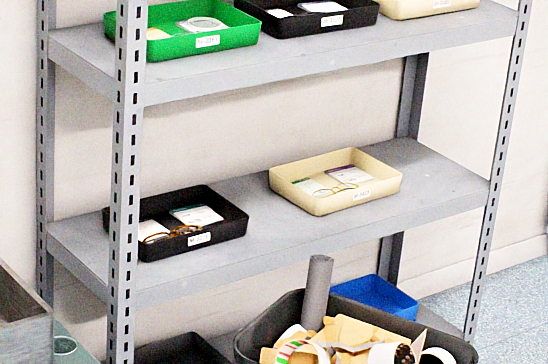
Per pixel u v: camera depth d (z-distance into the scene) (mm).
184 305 2852
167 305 2820
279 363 2160
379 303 3033
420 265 3321
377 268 3217
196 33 2249
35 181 2472
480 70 3162
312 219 2621
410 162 2922
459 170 2905
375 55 2441
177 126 2638
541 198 3541
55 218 2537
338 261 3115
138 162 2185
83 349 2302
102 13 2415
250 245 2497
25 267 2539
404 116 3038
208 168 2736
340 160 2852
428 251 3319
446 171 2894
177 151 2664
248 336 2240
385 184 2722
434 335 2276
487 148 3302
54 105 2417
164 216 2569
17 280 2279
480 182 2855
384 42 2442
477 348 3163
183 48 2246
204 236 2454
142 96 2135
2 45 2309
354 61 2412
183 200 2608
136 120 2147
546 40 3278
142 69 2113
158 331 2835
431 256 3335
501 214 3453
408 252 3269
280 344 2233
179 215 2568
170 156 2658
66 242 2445
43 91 2361
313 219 2621
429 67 3042
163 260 2414
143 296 2317
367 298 3050
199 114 2661
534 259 3618
